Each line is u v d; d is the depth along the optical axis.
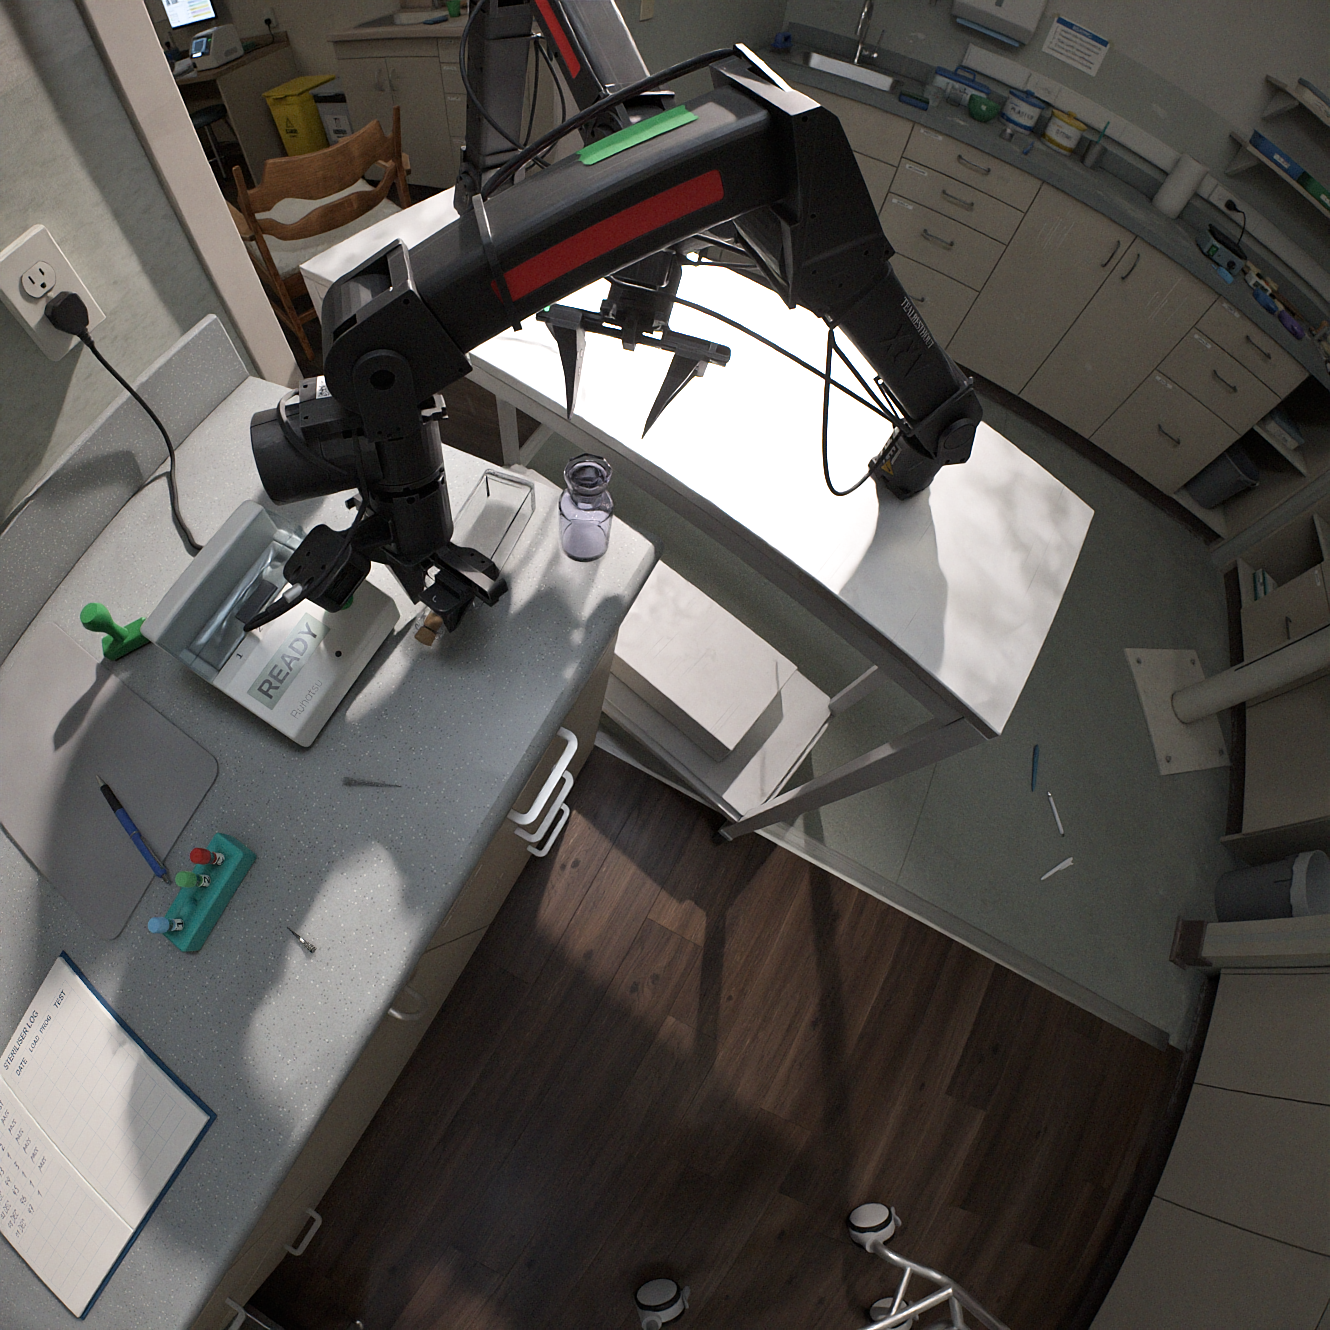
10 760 0.471
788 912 1.249
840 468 0.515
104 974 0.407
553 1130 1.103
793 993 1.187
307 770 0.467
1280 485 1.221
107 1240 0.319
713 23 1.002
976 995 1.153
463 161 0.529
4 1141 0.342
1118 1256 0.818
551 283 0.241
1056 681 1.421
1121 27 0.676
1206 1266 0.553
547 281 0.241
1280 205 0.735
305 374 1.895
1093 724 1.372
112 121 0.322
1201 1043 0.984
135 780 0.463
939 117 1.084
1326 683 0.944
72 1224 0.321
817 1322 0.903
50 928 0.419
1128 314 1.197
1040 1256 0.890
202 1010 0.400
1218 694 1.187
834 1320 0.900
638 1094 1.126
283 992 0.406
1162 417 1.366
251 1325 0.780
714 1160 1.067
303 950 0.417
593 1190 1.054
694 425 0.534
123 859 0.438
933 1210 0.979
